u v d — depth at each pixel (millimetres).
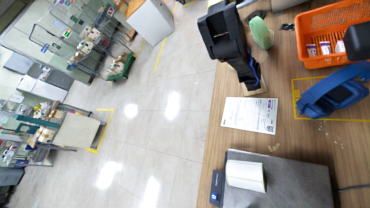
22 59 5405
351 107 433
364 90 379
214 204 516
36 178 4202
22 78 5244
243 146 562
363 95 381
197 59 2200
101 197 2189
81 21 3012
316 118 425
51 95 5786
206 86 1878
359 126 408
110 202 2034
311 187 383
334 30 539
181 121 1882
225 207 477
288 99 538
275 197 416
